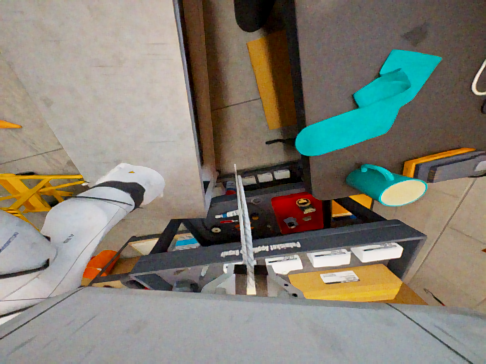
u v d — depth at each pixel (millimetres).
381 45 227
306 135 299
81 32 289
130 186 355
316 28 216
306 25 215
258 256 367
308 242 373
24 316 59
